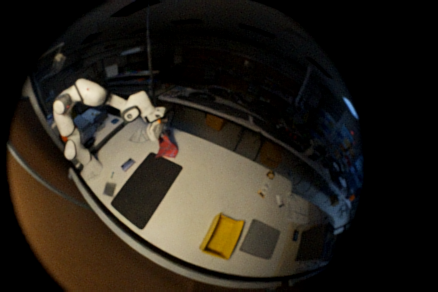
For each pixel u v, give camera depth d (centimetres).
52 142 57.6
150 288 15.6
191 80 486.3
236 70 339.5
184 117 264.6
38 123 30.6
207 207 65.2
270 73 265.3
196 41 457.9
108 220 41.9
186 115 270.5
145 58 390.9
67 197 29.3
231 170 81.6
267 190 70.1
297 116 422.9
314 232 29.1
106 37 162.0
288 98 264.4
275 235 47.0
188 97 172.3
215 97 180.6
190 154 88.8
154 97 182.4
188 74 454.5
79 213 30.5
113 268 16.3
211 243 51.4
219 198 68.8
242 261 42.4
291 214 56.9
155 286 17.7
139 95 44.8
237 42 359.3
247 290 21.9
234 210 63.8
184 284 25.4
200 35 387.6
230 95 188.1
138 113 49.3
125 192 67.3
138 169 78.4
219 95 184.1
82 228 23.2
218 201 67.6
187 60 373.4
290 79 223.5
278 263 36.2
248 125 141.4
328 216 40.2
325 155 91.7
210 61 357.5
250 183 75.3
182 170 80.1
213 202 67.2
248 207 64.5
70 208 26.3
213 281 27.4
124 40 247.2
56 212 15.3
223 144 216.8
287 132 142.5
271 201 65.9
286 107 285.9
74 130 42.7
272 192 70.3
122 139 96.4
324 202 119.9
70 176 53.0
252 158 199.9
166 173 77.8
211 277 29.6
